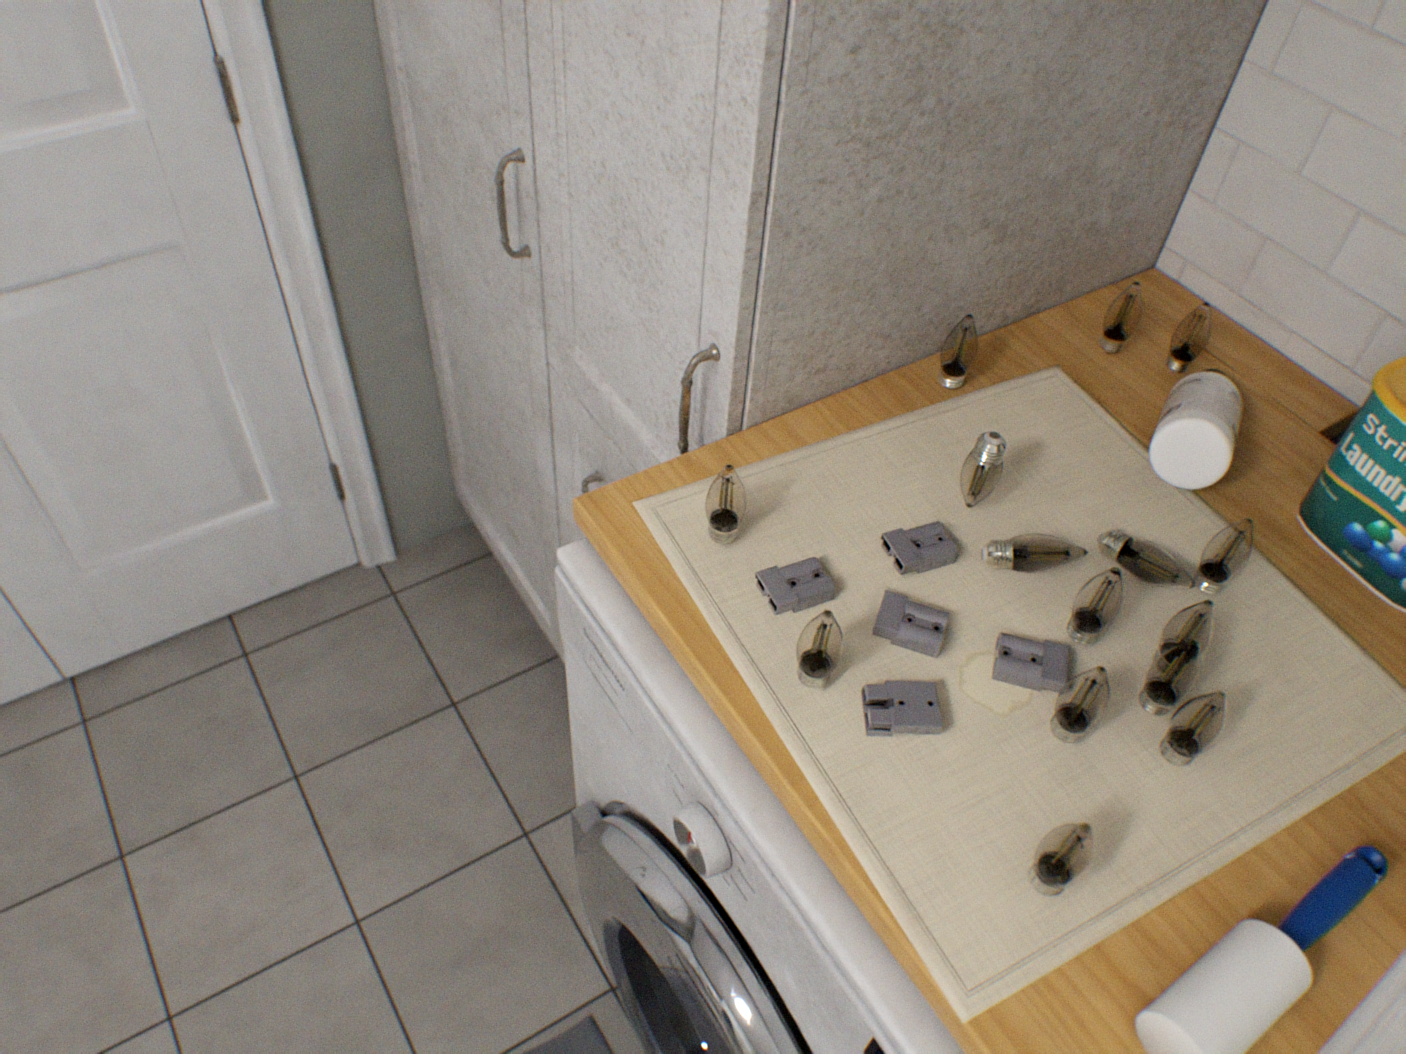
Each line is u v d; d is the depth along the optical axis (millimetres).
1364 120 970
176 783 1835
